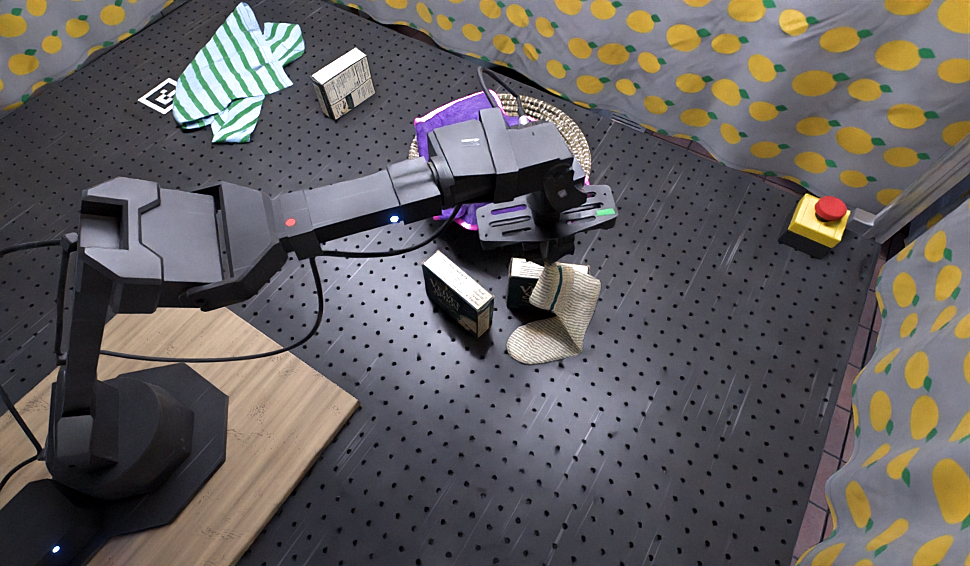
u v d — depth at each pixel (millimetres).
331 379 685
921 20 604
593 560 571
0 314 741
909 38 623
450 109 852
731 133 833
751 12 701
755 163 853
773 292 749
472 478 618
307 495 609
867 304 1653
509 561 571
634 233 807
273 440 628
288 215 384
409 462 628
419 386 679
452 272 669
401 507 601
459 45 1035
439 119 848
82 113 965
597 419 654
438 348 707
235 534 574
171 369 669
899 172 737
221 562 560
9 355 707
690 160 888
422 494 609
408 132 930
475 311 642
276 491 597
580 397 669
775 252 786
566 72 926
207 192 397
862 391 647
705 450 632
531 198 500
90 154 909
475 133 420
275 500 592
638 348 704
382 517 596
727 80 793
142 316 720
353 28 1099
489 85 997
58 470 534
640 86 878
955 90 626
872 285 1690
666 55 804
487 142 416
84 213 342
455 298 663
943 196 1533
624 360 695
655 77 844
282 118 953
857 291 754
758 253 785
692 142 2043
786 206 833
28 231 820
